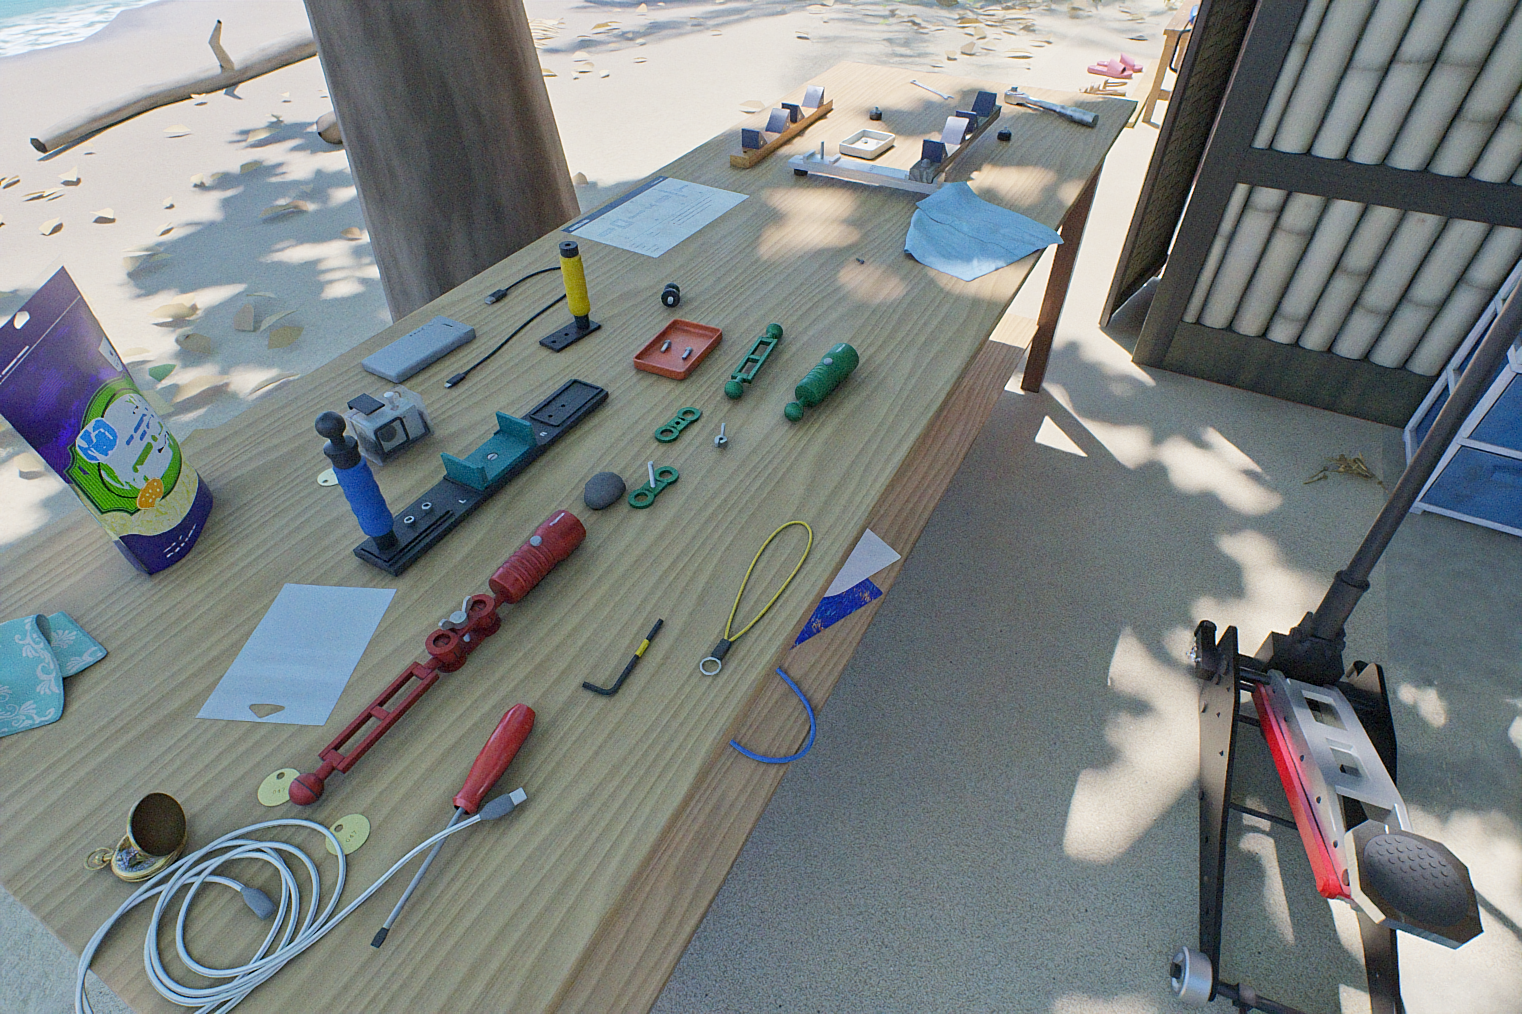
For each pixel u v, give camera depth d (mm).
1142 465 2139
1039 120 1794
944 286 1228
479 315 1179
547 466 921
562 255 1060
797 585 783
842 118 1820
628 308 1189
